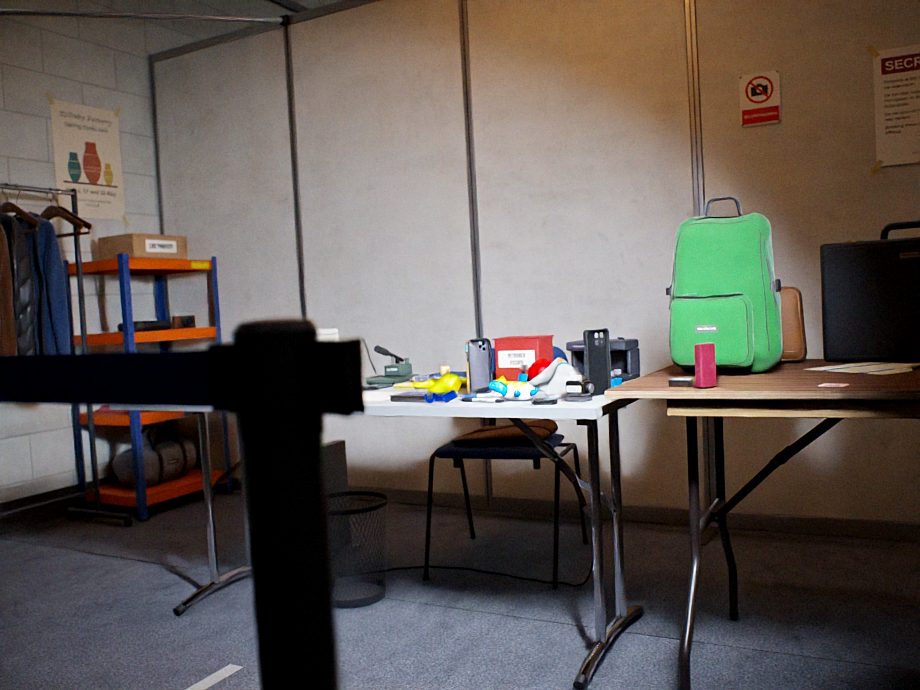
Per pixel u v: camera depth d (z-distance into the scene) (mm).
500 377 2538
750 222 1939
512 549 3190
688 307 1958
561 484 3642
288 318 622
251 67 4302
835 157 3024
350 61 4006
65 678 2208
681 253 2037
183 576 3060
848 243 2108
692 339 1952
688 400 1734
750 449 3247
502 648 2274
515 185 3642
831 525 3120
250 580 2977
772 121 3113
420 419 3964
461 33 3708
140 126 4592
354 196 4051
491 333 3751
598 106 3437
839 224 3035
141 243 4062
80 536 3712
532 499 3711
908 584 2561
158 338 4055
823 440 3116
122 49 4488
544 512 3687
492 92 3661
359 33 3970
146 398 710
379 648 2318
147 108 4638
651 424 3430
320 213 4157
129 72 4529
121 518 3857
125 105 4502
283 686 621
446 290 3845
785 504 3198
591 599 2609
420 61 3822
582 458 3586
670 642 2248
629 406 3469
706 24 3206
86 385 747
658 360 3397
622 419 3488
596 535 2115
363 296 4069
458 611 2570
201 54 4462
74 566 3249
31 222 3487
